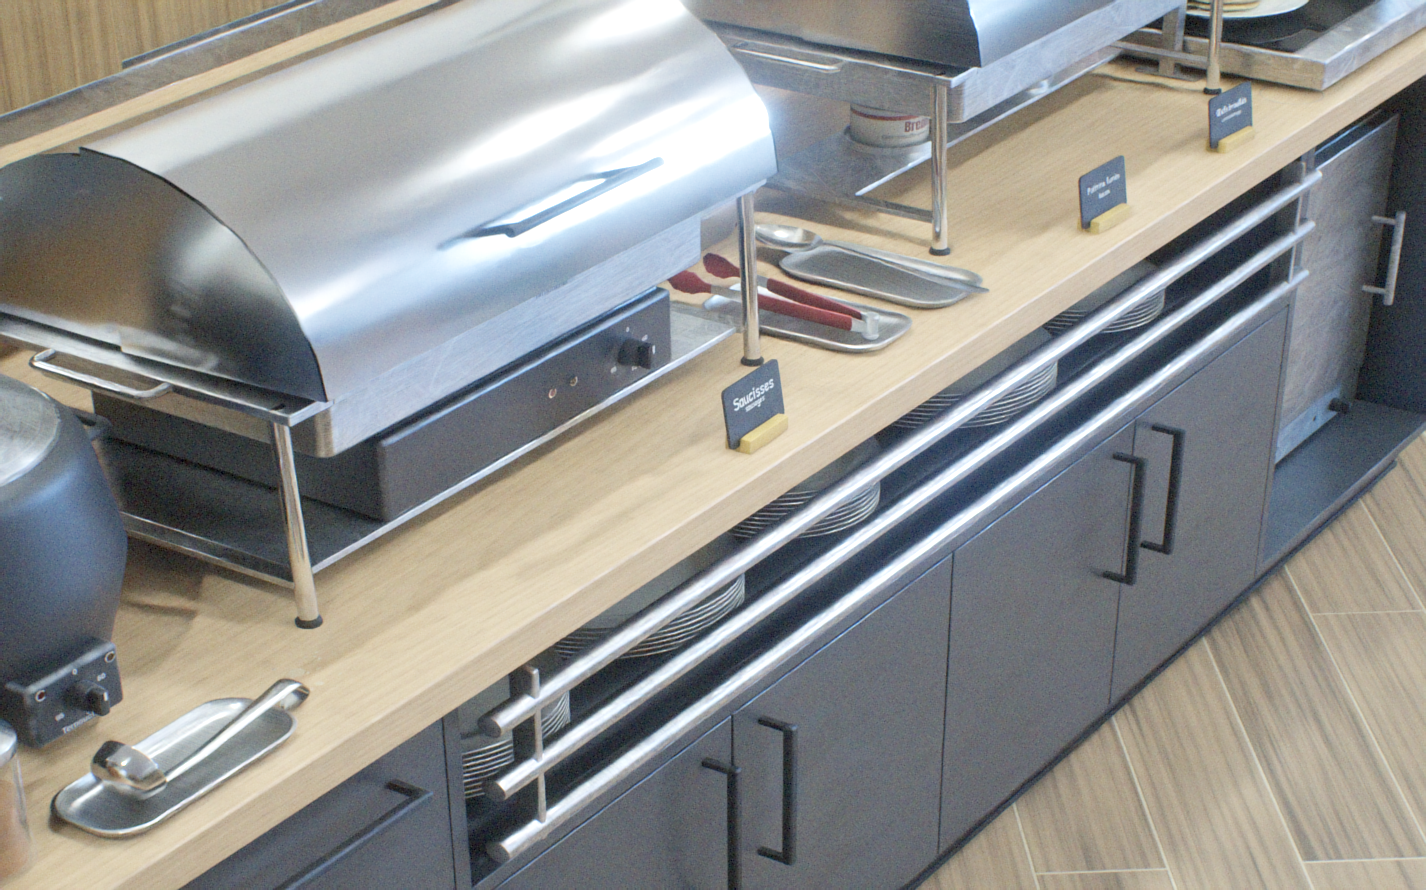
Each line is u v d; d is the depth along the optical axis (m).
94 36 2.830
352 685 2.208
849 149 3.144
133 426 2.474
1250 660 3.782
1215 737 3.612
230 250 2.132
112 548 2.109
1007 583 3.117
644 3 2.537
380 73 2.333
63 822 2.041
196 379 2.227
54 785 2.084
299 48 2.954
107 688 2.113
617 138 2.419
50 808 2.057
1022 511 3.085
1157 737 3.613
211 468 2.449
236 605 2.321
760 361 2.730
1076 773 3.540
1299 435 4.074
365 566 2.379
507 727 2.303
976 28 2.828
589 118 2.405
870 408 2.660
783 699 2.767
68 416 2.117
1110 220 3.034
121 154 2.155
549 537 2.423
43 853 2.006
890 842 3.095
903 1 2.858
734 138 2.532
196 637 2.275
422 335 2.236
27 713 2.055
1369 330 4.176
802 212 3.087
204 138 2.195
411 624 2.292
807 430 2.605
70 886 1.970
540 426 2.493
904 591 2.909
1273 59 3.413
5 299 2.324
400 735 2.199
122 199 2.170
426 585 2.349
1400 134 3.990
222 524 2.357
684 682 2.706
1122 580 3.324
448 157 2.286
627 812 2.586
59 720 2.081
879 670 2.924
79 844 2.016
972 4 2.824
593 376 2.536
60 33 2.791
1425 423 4.177
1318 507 3.937
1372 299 4.147
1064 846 3.397
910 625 2.948
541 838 2.415
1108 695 3.487
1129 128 3.316
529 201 2.328
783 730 2.723
